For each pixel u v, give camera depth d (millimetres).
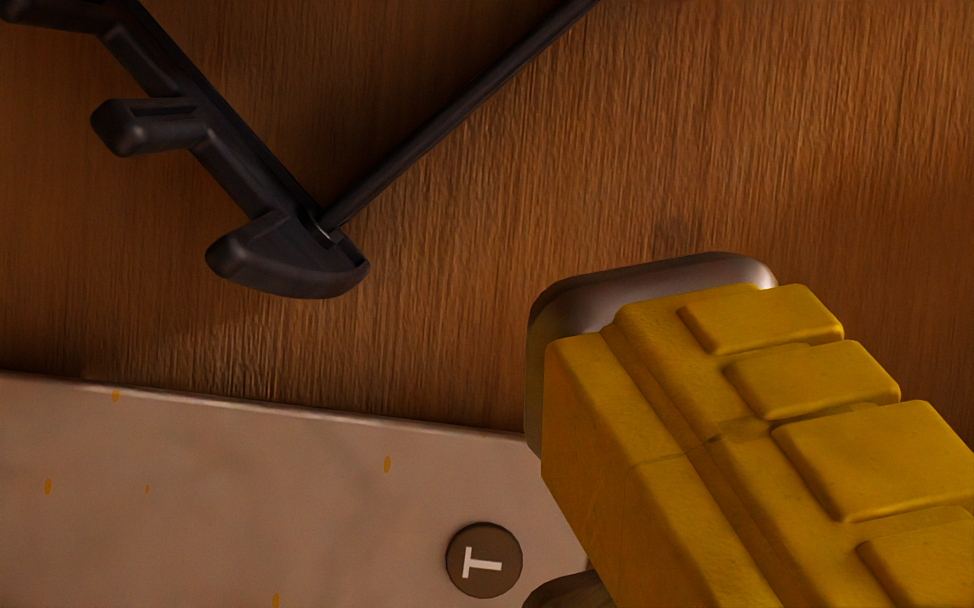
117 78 384
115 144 272
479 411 393
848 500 98
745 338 112
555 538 378
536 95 383
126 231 389
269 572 380
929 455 102
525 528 378
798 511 98
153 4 382
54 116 385
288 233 334
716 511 100
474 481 377
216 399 376
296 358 392
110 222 388
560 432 115
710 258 121
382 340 391
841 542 96
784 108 382
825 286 388
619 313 116
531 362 119
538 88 383
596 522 111
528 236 387
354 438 376
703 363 111
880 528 97
